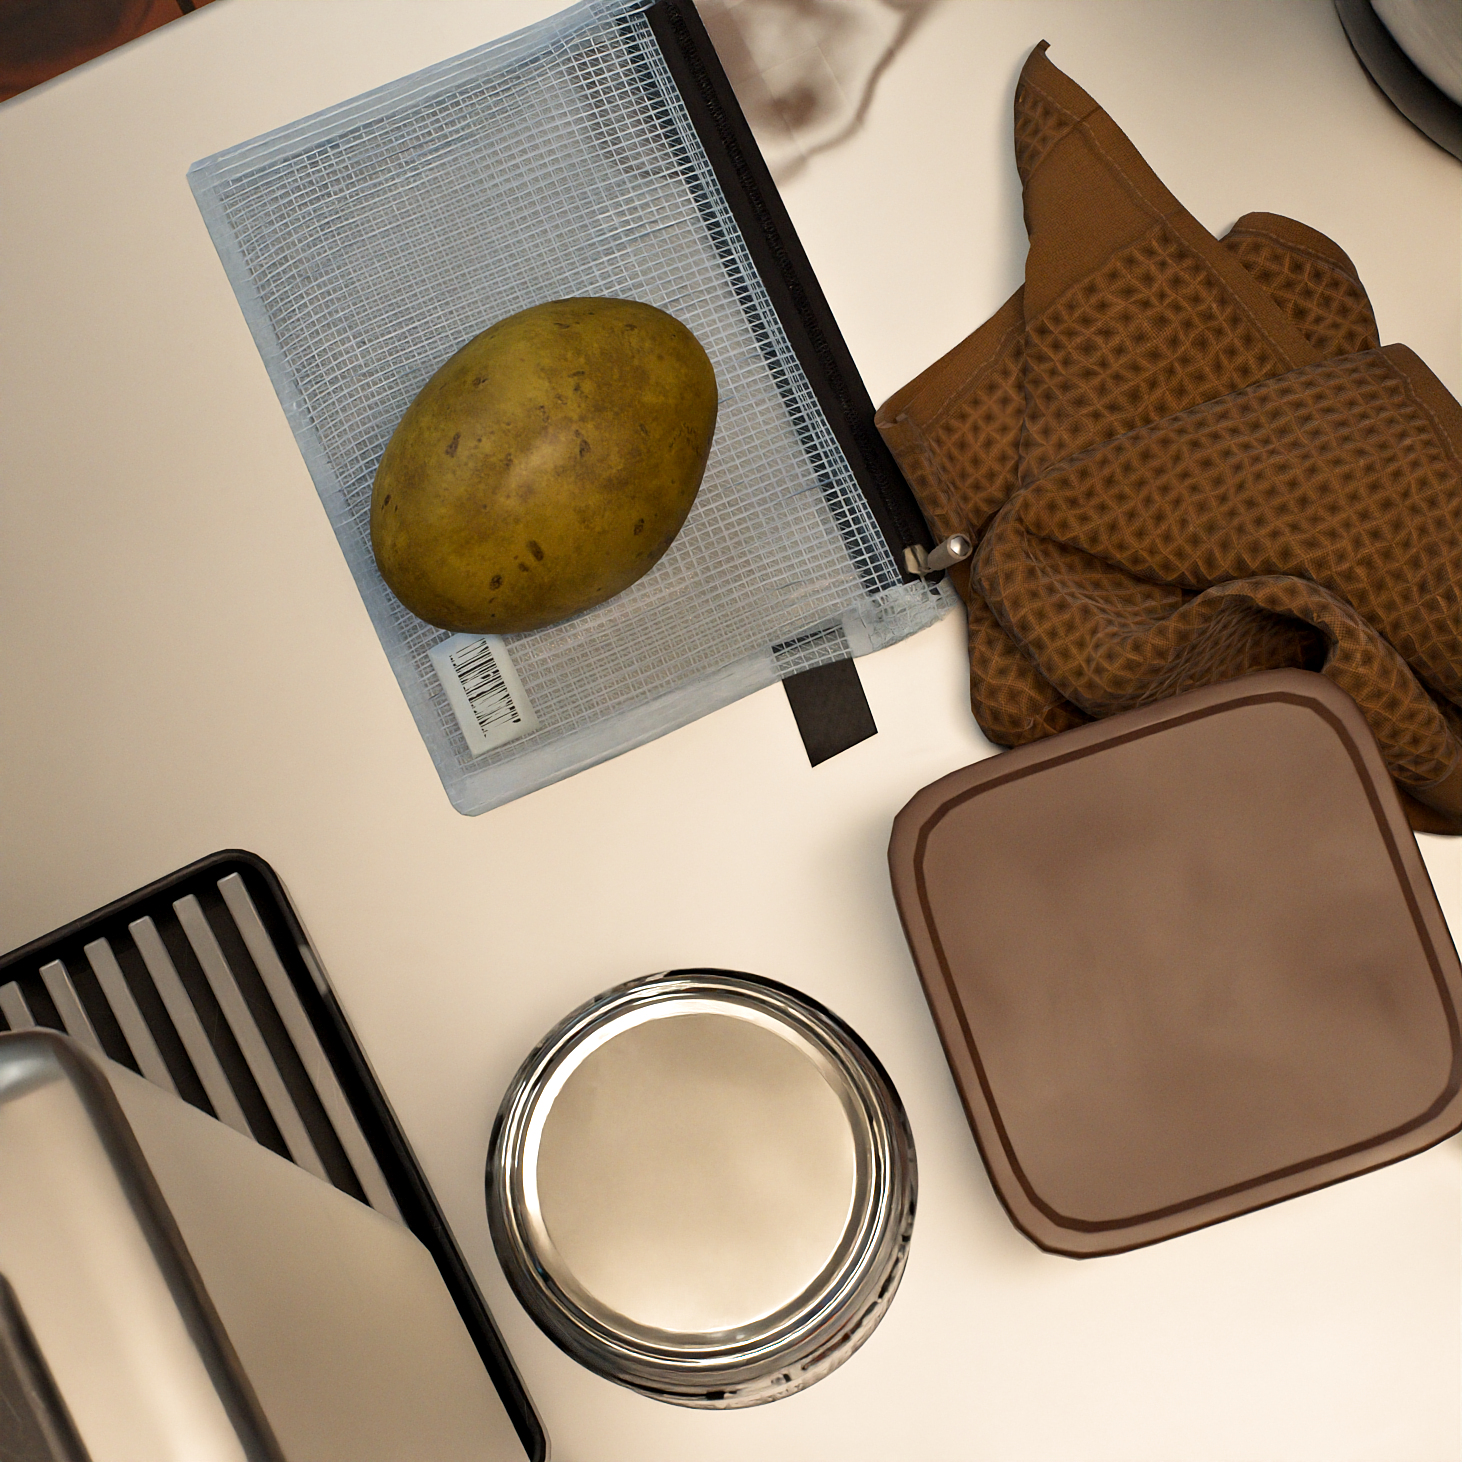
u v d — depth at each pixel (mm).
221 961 1005
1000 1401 1017
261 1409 452
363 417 1056
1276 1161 923
